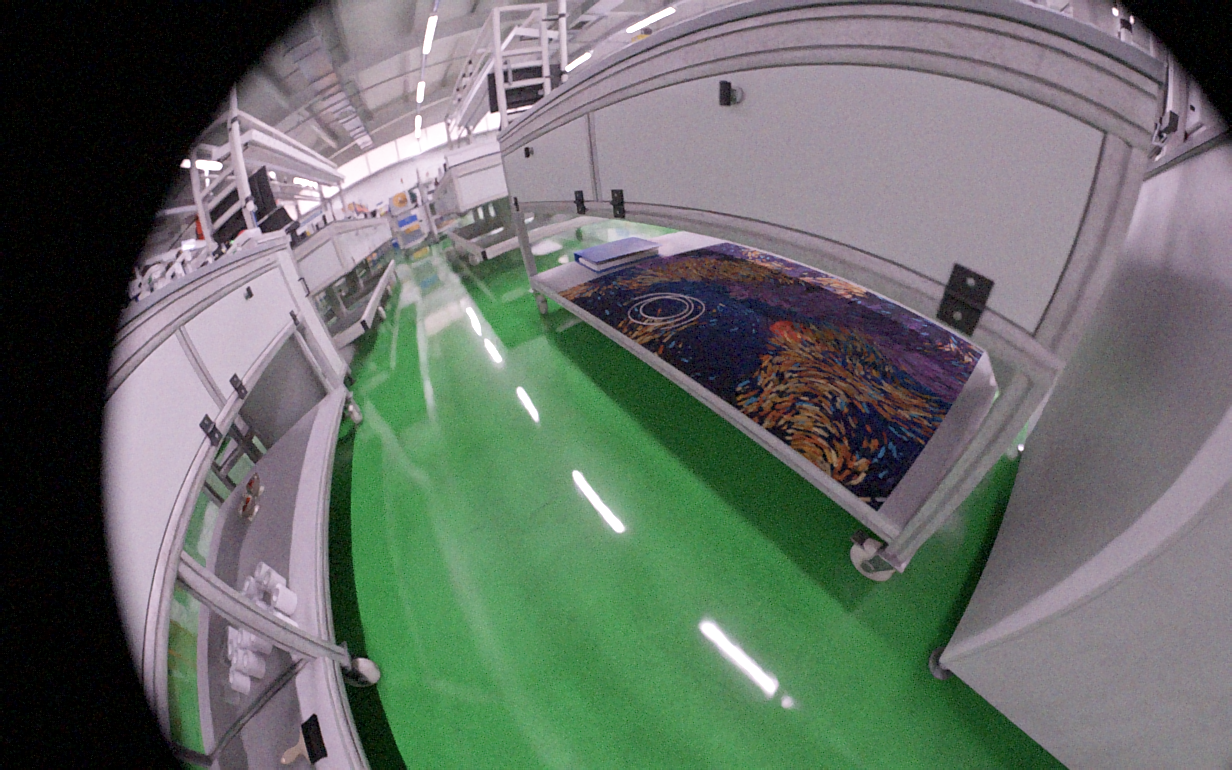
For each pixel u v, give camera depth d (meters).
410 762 0.336
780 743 0.456
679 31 0.213
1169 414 0.146
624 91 0.349
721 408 0.710
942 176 0.198
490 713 0.451
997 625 0.340
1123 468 0.219
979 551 0.672
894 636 0.567
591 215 0.650
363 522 0.684
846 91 0.193
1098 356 0.407
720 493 0.785
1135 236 0.251
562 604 0.609
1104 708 0.179
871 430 0.637
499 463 0.835
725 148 0.335
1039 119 0.092
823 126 0.239
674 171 0.417
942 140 0.172
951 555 0.671
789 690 0.516
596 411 0.961
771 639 0.578
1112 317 0.366
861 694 0.502
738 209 0.392
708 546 0.700
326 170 0.950
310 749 0.157
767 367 0.760
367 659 0.413
